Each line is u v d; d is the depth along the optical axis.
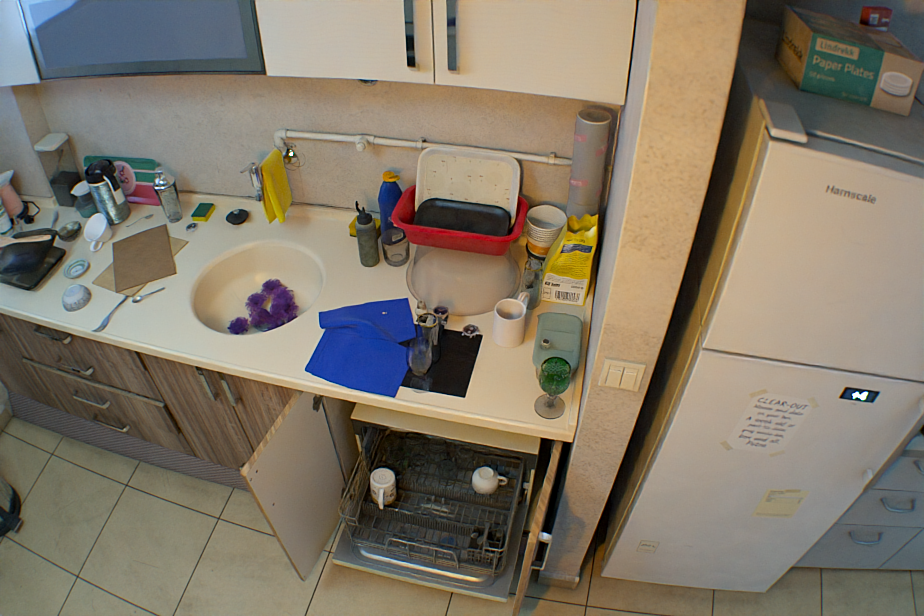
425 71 1.370
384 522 1.941
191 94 1.880
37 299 1.828
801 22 0.945
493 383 1.567
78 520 2.159
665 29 0.757
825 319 1.031
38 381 2.221
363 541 1.839
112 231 2.083
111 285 1.862
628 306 1.102
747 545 1.631
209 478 2.313
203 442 2.134
